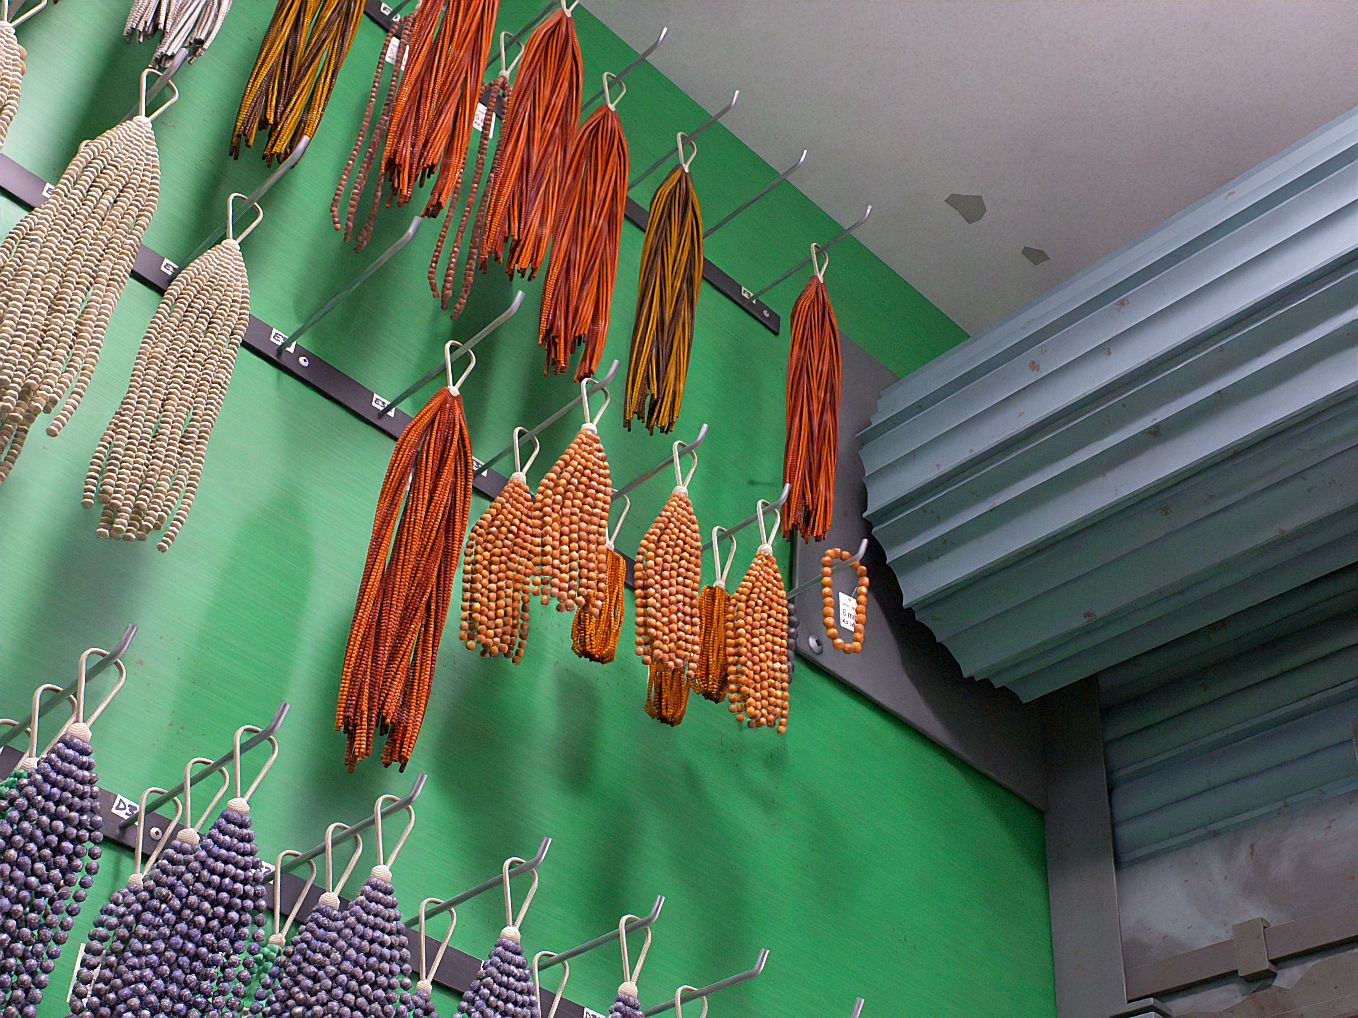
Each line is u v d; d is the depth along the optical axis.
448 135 1.001
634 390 1.089
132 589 0.861
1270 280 1.113
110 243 0.784
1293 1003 1.156
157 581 0.874
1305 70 1.417
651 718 1.048
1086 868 1.325
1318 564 1.201
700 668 1.032
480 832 0.956
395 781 0.928
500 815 0.972
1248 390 1.123
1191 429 1.150
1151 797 1.328
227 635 0.891
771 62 1.455
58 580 0.833
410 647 0.852
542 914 0.963
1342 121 1.163
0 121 0.765
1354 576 1.289
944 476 1.264
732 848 1.102
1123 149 1.495
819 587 1.286
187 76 1.050
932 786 1.297
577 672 1.070
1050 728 1.429
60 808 0.644
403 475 0.910
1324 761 1.230
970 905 1.265
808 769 1.196
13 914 0.615
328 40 1.014
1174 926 1.259
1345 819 1.198
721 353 1.348
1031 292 1.634
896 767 1.274
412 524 0.893
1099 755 1.374
